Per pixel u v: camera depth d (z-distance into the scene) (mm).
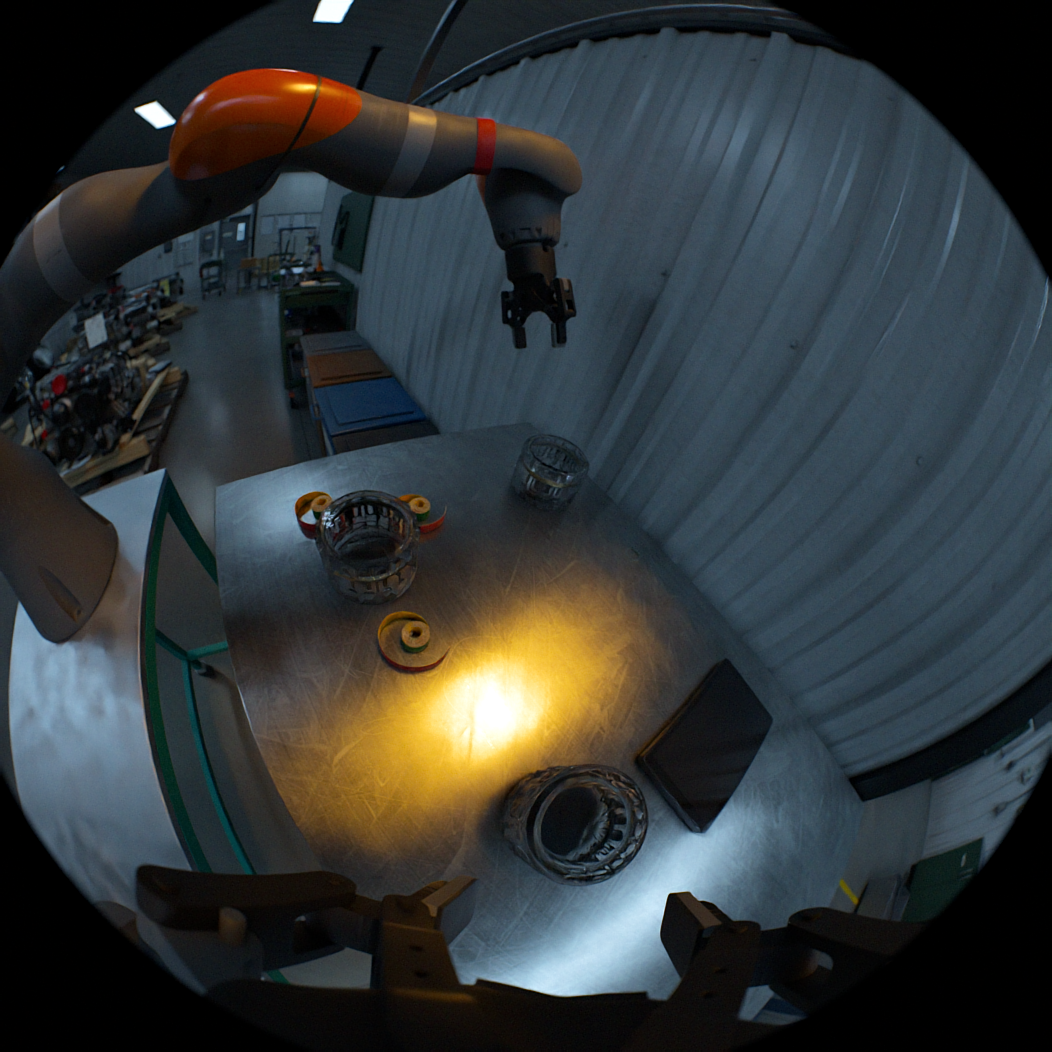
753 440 417
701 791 274
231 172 88
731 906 148
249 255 5383
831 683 367
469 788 254
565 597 460
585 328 609
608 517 617
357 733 260
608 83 240
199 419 1588
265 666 266
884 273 160
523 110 410
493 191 294
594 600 471
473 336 882
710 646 465
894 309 174
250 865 311
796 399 342
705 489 526
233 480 1388
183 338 2385
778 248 272
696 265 379
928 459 202
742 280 340
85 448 666
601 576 508
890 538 265
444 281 943
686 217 353
